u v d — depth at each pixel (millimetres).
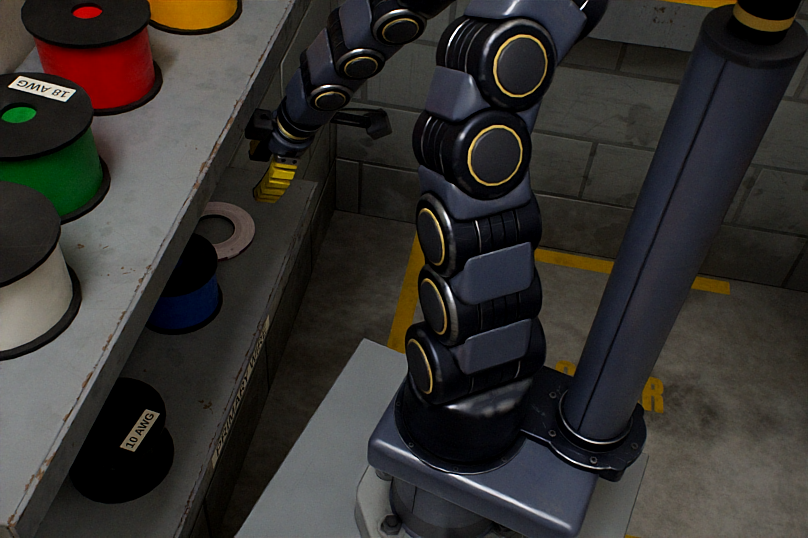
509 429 684
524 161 562
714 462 2124
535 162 2353
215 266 990
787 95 2088
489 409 655
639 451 717
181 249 697
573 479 702
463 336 608
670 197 521
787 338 2406
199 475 894
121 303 624
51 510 858
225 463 1849
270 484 882
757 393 2273
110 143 738
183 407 944
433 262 595
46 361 587
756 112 469
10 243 561
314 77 800
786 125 2145
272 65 865
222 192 1174
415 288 2425
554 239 2543
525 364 654
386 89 2267
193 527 1702
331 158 2407
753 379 2302
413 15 726
